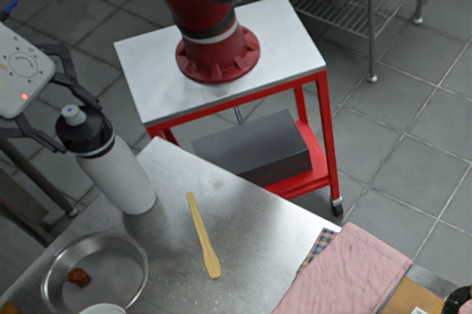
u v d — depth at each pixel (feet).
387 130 6.361
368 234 2.604
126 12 7.229
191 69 3.769
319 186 5.207
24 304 2.461
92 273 2.524
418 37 7.090
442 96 6.620
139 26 7.109
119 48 3.928
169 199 2.734
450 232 5.733
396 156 6.187
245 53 3.859
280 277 2.542
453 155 6.205
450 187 6.000
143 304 2.469
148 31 7.068
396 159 6.167
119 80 6.664
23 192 5.136
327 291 2.453
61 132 2.149
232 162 4.805
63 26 7.088
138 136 6.265
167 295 2.492
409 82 6.719
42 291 2.392
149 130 3.692
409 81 6.727
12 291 2.490
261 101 6.540
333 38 7.058
